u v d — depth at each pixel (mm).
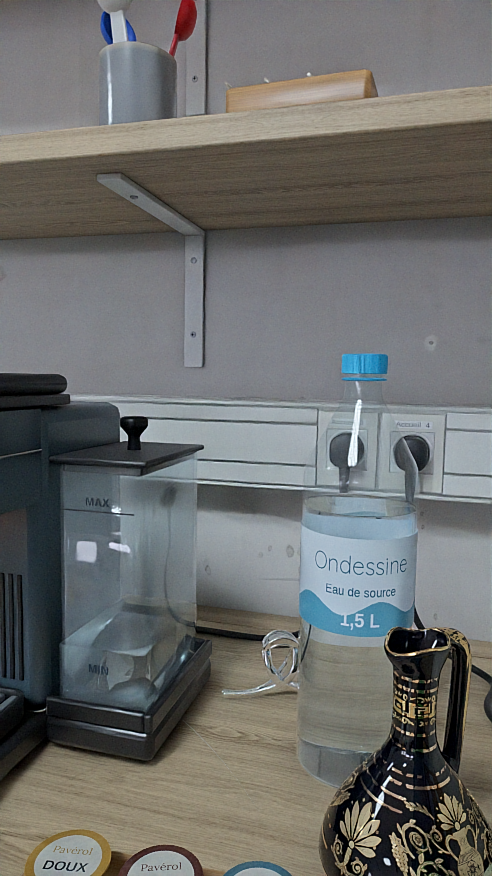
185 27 556
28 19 783
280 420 693
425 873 322
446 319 682
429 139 452
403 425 656
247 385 751
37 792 436
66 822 407
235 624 736
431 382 692
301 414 685
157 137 482
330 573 426
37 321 821
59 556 491
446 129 433
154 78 537
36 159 513
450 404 686
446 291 679
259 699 565
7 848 385
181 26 554
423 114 429
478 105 419
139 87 532
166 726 483
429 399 695
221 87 725
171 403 735
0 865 372
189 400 721
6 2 789
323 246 710
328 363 722
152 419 737
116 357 795
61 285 807
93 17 759
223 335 753
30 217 699
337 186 565
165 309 770
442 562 708
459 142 456
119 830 401
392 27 669
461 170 517
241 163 508
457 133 440
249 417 702
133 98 533
